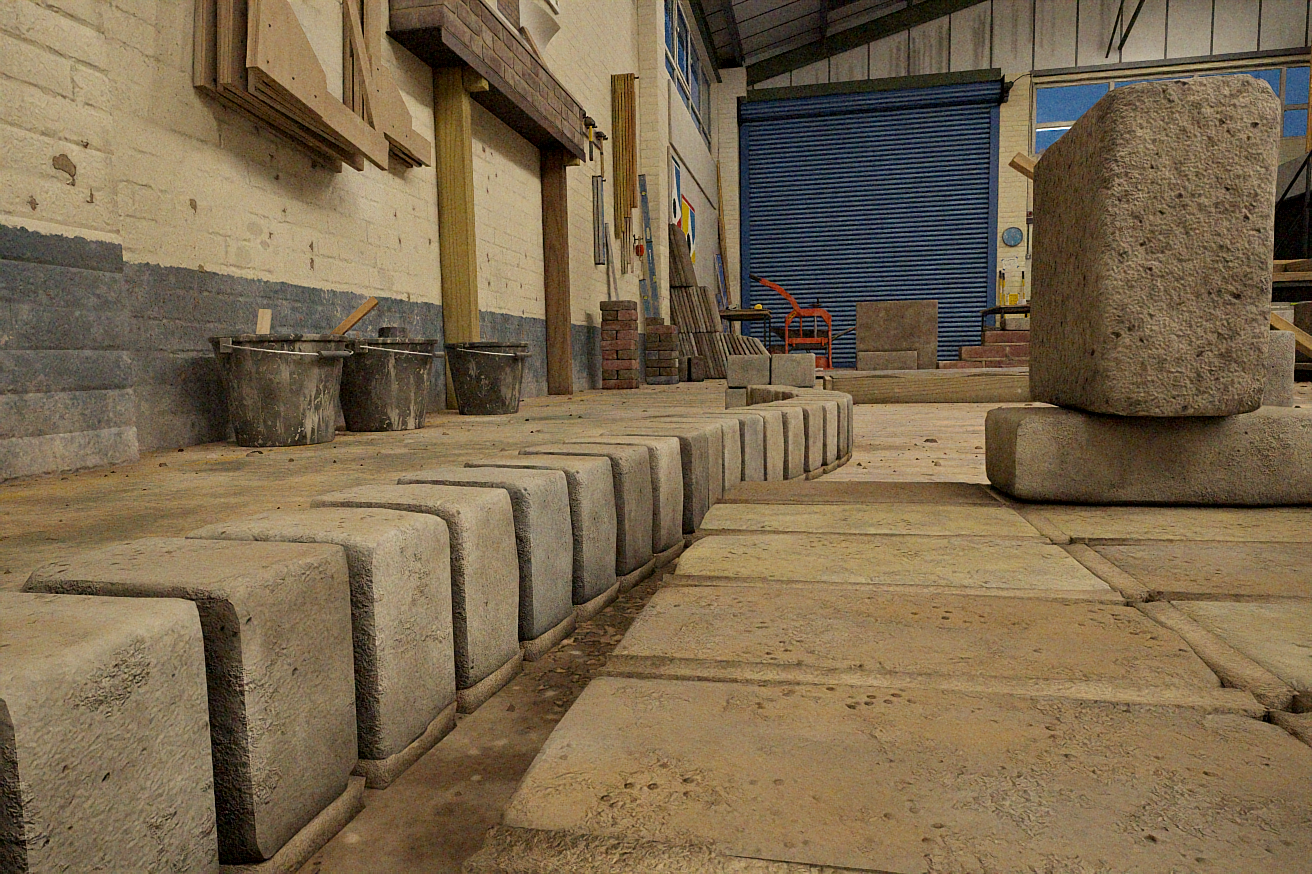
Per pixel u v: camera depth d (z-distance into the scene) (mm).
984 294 12419
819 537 485
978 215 12328
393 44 2901
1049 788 201
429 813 329
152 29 1845
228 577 276
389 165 2873
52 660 203
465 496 435
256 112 2109
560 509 523
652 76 6928
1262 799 194
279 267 2282
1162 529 488
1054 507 574
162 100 1873
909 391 3084
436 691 386
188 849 242
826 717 243
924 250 12541
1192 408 520
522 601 491
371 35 2575
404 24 2855
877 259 12687
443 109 3191
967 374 3113
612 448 660
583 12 5290
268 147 2236
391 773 354
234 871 275
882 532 496
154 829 230
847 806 194
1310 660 279
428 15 2834
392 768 355
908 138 12428
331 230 2527
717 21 11255
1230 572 391
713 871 173
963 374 3195
